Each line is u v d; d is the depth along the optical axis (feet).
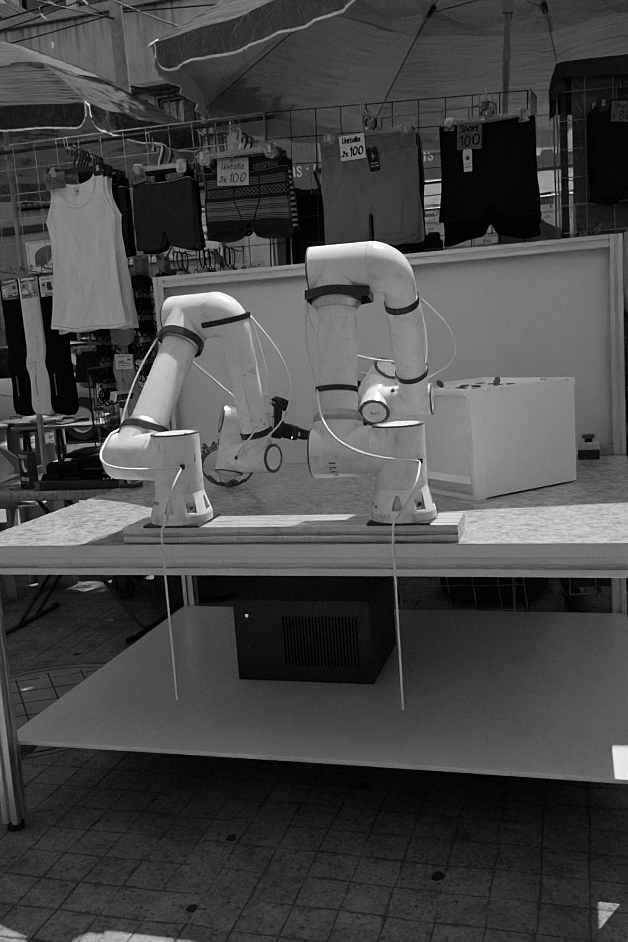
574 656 8.969
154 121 13.854
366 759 7.111
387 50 15.168
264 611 8.785
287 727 7.793
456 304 10.293
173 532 7.046
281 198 11.358
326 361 6.709
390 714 7.910
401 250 11.702
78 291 11.733
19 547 7.398
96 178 11.467
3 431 29.383
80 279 11.703
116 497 9.470
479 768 6.844
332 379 6.676
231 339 7.625
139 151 16.993
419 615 10.579
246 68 14.231
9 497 12.848
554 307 10.014
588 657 8.918
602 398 10.032
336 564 6.755
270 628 8.797
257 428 7.851
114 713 8.361
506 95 12.727
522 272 10.046
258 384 7.800
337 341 6.698
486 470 7.939
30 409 12.884
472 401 7.796
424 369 7.360
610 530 6.490
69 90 12.769
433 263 10.242
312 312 10.756
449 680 8.577
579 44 15.000
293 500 8.569
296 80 14.957
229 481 9.486
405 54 15.491
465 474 8.039
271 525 6.835
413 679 8.662
